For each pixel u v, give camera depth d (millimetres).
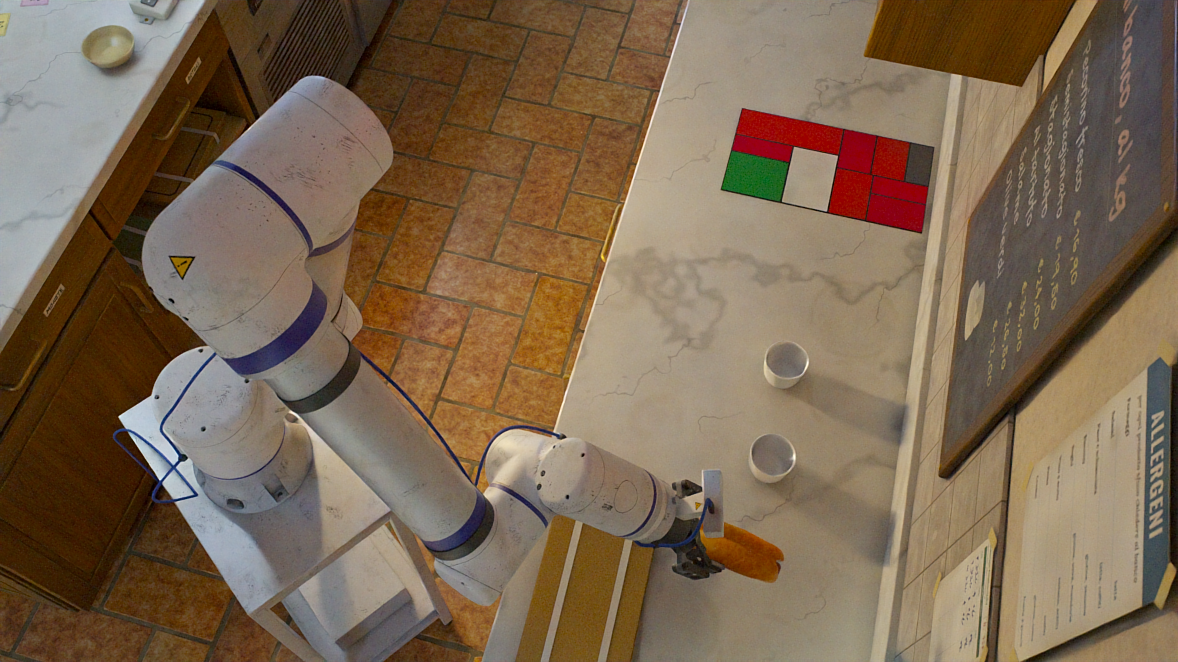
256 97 2642
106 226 2112
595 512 1300
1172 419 819
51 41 2165
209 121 2584
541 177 3126
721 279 1886
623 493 1313
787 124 2056
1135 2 1086
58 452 2132
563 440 1323
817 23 2191
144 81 2109
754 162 2011
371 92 3297
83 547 2310
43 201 1965
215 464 1569
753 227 1941
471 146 3186
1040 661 964
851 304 1857
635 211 1962
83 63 2134
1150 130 955
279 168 1016
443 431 2725
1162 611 761
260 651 2456
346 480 1742
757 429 1741
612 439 1736
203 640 2472
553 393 2774
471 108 3261
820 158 2013
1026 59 1501
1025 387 1158
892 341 1820
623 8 3463
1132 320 945
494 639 1578
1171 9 980
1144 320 919
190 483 1743
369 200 3092
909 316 1844
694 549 1482
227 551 1685
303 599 2363
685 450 1725
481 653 2449
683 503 1401
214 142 2573
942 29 1496
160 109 2195
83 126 2053
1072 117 1206
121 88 2100
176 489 1738
